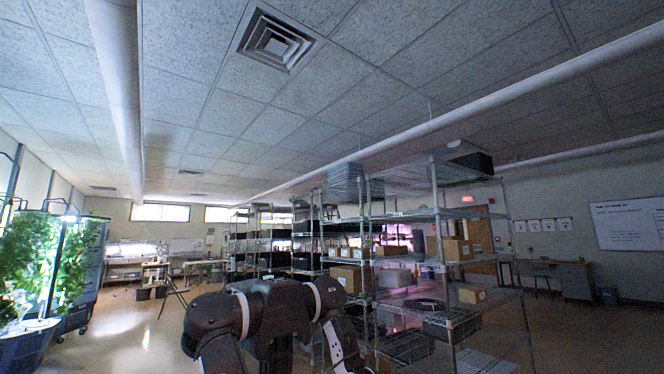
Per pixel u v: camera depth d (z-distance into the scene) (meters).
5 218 1.840
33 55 2.103
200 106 2.959
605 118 3.532
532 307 4.548
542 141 4.354
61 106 2.885
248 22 1.835
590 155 5.227
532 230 5.870
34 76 2.363
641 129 3.945
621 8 1.798
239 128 3.560
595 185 5.122
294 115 3.227
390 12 1.785
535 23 1.905
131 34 1.456
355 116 3.294
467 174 2.237
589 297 4.540
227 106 2.973
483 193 6.833
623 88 2.803
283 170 5.760
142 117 3.176
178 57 2.167
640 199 4.624
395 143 3.198
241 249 10.760
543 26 1.937
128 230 8.671
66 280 2.596
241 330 0.522
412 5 1.735
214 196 8.843
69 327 3.500
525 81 2.055
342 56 2.203
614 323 3.652
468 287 1.830
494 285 6.490
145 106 2.928
